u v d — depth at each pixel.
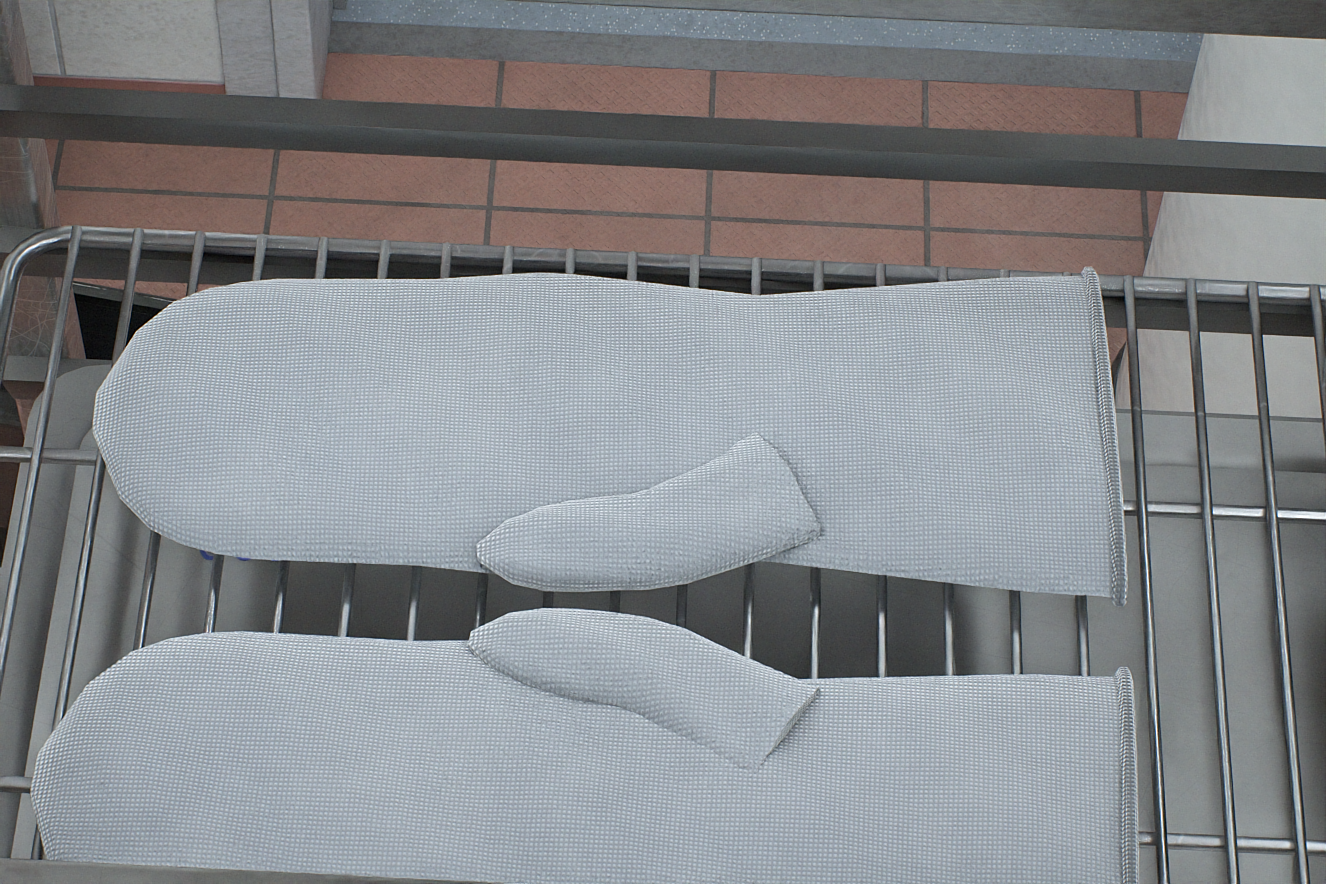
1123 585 1.056
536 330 1.101
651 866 0.985
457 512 1.063
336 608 1.173
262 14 2.900
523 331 1.101
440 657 1.033
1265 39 2.317
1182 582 1.187
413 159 2.996
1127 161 1.092
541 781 1.000
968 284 1.125
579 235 2.950
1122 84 3.067
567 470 1.072
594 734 1.014
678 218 2.963
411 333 1.104
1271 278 2.461
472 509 1.063
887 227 2.963
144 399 1.082
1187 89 3.065
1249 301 1.147
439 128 1.094
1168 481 1.213
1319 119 2.310
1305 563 1.193
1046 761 1.013
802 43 3.087
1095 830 0.999
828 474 1.072
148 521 1.065
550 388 1.087
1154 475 1.214
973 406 1.086
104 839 0.991
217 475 1.067
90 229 1.155
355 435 1.077
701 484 1.061
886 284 1.155
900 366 1.097
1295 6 1.044
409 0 3.109
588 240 2.946
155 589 1.175
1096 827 1.000
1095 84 3.066
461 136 1.095
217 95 1.100
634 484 1.068
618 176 2.990
